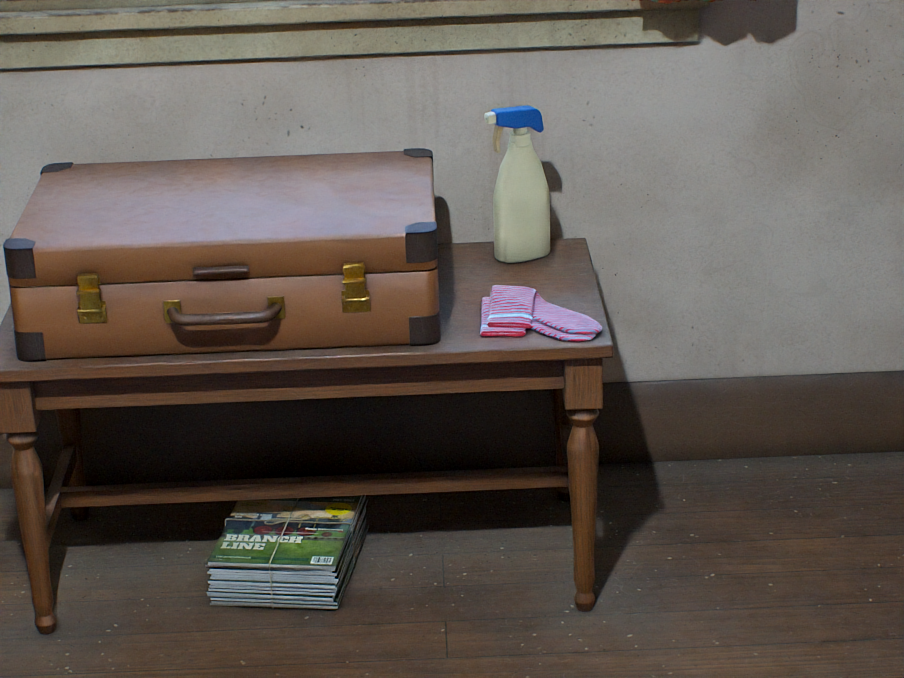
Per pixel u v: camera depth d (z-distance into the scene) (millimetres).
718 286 3554
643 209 3497
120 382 3022
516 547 3386
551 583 3272
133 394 3030
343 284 2963
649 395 3614
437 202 3483
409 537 3430
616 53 3391
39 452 3623
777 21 3377
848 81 3419
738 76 3412
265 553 3227
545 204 3290
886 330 3594
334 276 2958
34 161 3437
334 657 3087
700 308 3569
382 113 3421
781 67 3407
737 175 3478
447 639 3124
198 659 3095
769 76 3413
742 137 3452
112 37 3346
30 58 3355
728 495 3531
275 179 3185
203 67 3383
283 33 3350
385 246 2942
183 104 3406
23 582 3332
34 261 2937
